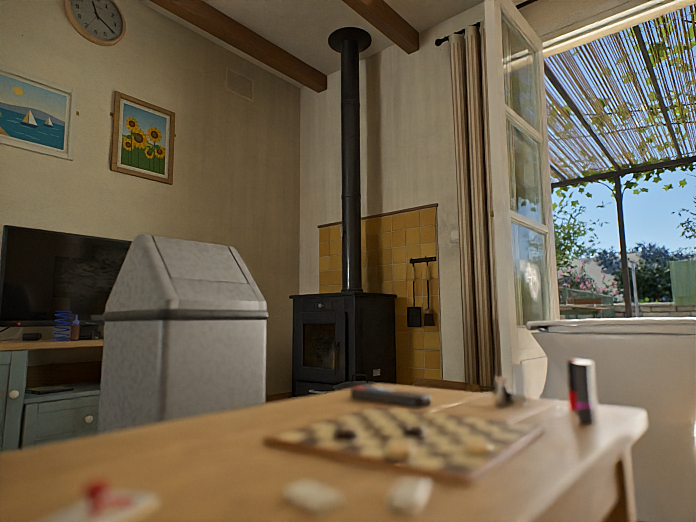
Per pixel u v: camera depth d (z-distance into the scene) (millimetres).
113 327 1372
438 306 2808
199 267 1379
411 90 3102
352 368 2543
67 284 2159
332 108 3563
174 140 2897
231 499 400
